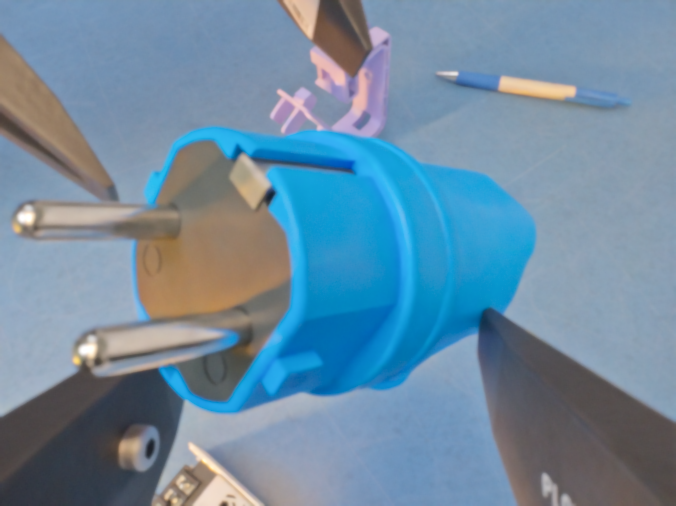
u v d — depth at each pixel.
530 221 0.107
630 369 0.318
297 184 0.062
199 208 0.070
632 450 0.057
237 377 0.067
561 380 0.071
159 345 0.056
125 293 0.353
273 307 0.062
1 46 0.082
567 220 0.364
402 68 0.433
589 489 0.062
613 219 0.363
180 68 0.443
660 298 0.337
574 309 0.336
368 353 0.076
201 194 0.070
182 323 0.059
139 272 0.081
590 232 0.359
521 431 0.079
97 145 0.410
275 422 0.312
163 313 0.077
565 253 0.353
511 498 0.289
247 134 0.066
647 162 0.383
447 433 0.306
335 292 0.063
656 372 0.316
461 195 0.091
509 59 0.432
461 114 0.409
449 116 0.409
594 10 0.453
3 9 0.484
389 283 0.070
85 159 0.085
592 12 0.452
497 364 0.087
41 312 0.350
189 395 0.073
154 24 0.468
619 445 0.058
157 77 0.439
